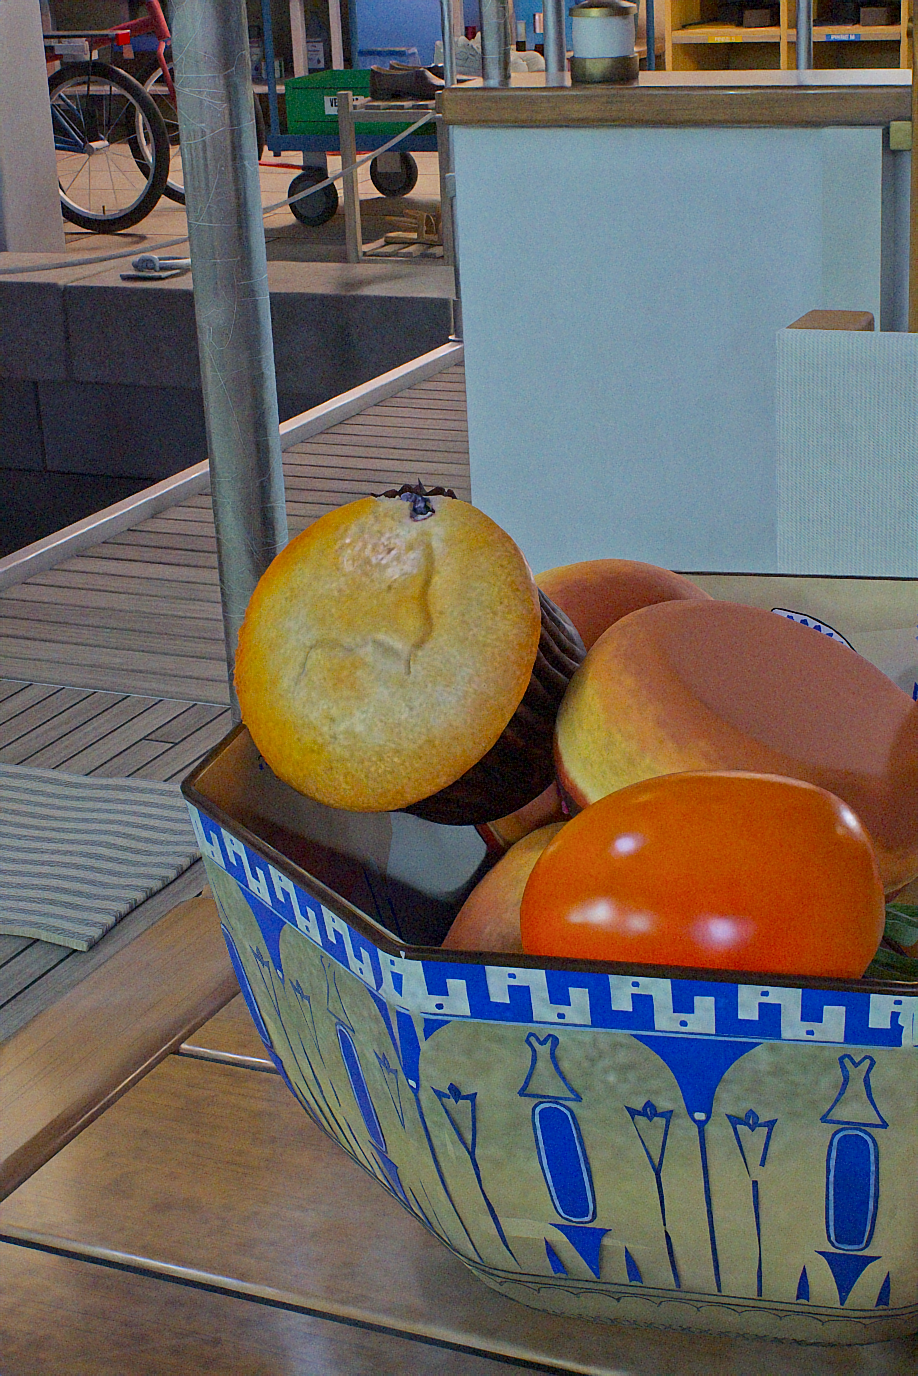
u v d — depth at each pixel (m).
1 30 6.077
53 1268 0.532
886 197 2.327
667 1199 0.424
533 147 2.501
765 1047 0.402
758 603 0.608
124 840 2.631
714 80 2.417
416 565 0.500
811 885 0.405
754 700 0.489
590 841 0.417
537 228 2.530
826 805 0.418
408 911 0.588
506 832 0.550
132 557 3.709
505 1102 0.423
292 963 0.464
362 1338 0.501
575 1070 0.415
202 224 1.454
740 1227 0.424
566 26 8.205
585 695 0.495
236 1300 0.517
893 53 8.312
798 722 0.488
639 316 2.513
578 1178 0.427
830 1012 0.395
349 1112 0.470
